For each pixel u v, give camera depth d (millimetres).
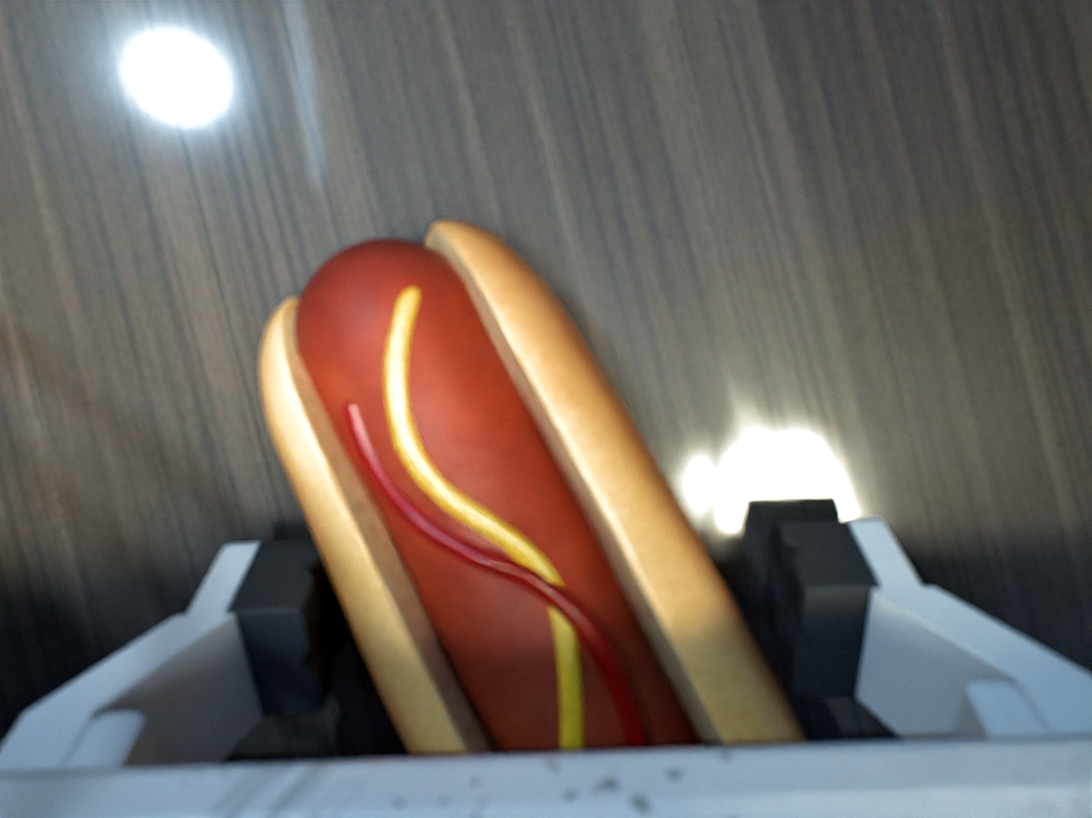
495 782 75
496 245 113
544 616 106
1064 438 133
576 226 136
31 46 141
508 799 73
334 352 108
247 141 139
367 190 138
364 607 110
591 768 76
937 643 101
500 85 137
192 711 106
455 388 108
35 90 141
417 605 112
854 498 135
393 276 108
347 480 110
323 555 115
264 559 119
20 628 142
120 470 141
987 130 132
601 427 108
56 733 92
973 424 133
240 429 140
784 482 135
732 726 106
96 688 98
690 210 135
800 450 135
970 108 133
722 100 135
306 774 77
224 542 140
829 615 111
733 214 135
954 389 133
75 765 88
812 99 134
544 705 106
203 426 140
